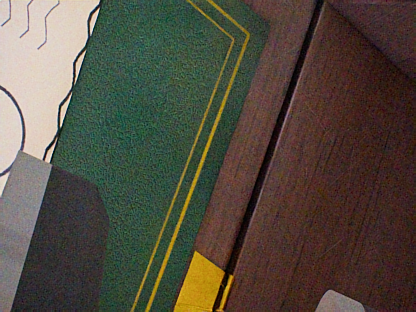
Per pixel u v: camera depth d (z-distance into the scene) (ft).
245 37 1.342
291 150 1.355
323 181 1.378
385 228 1.431
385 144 1.458
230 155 1.299
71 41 1.187
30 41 1.153
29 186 0.232
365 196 1.419
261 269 1.293
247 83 1.331
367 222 1.413
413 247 1.456
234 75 1.320
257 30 1.356
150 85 1.243
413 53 1.456
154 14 1.265
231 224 1.282
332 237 1.371
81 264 0.210
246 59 1.337
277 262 1.310
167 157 1.240
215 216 1.270
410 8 1.374
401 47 1.457
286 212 1.332
